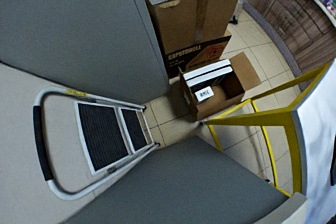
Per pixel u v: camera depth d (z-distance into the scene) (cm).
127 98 75.3
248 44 95.5
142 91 74.3
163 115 100.2
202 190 18.7
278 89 41.8
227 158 27.6
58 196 15.3
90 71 34.3
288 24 54.7
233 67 68.1
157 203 19.2
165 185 26.8
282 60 86.7
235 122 33.3
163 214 15.1
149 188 27.7
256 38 94.6
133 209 18.5
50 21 10.9
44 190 13.2
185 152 53.9
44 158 16.5
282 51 84.0
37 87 20.4
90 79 38.5
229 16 40.7
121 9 18.3
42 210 9.5
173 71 89.7
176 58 71.6
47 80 24.8
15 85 12.3
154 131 99.7
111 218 15.7
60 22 12.8
